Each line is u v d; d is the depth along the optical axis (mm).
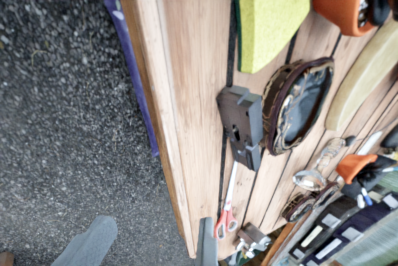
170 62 140
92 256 110
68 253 100
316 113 212
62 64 530
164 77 145
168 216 1279
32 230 850
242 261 1973
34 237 885
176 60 141
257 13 127
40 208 799
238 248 470
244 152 221
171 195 344
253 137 176
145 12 115
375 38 217
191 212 298
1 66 478
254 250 2007
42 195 764
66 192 802
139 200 1044
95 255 114
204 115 186
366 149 489
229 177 281
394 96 354
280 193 419
